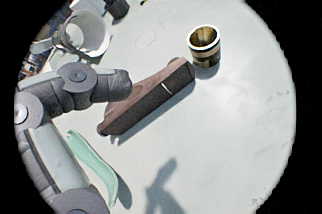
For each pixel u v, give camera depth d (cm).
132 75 27.1
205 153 16.6
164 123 20.6
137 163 21.0
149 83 17.4
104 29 34.5
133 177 20.7
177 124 19.5
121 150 23.3
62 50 57.0
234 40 18.5
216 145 16.2
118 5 33.1
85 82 5.4
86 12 30.1
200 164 16.5
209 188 15.2
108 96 6.4
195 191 15.9
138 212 18.6
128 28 33.1
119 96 6.6
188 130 18.5
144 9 32.3
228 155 15.2
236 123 15.7
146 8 32.0
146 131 21.8
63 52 55.1
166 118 20.7
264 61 15.7
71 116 35.0
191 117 18.8
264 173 12.7
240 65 17.2
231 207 13.4
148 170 19.8
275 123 13.5
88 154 26.7
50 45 63.0
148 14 30.7
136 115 20.7
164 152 19.3
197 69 20.3
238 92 16.5
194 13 23.7
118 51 32.1
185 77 18.3
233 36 18.7
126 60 29.5
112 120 18.9
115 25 37.2
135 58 28.1
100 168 24.0
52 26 96.9
